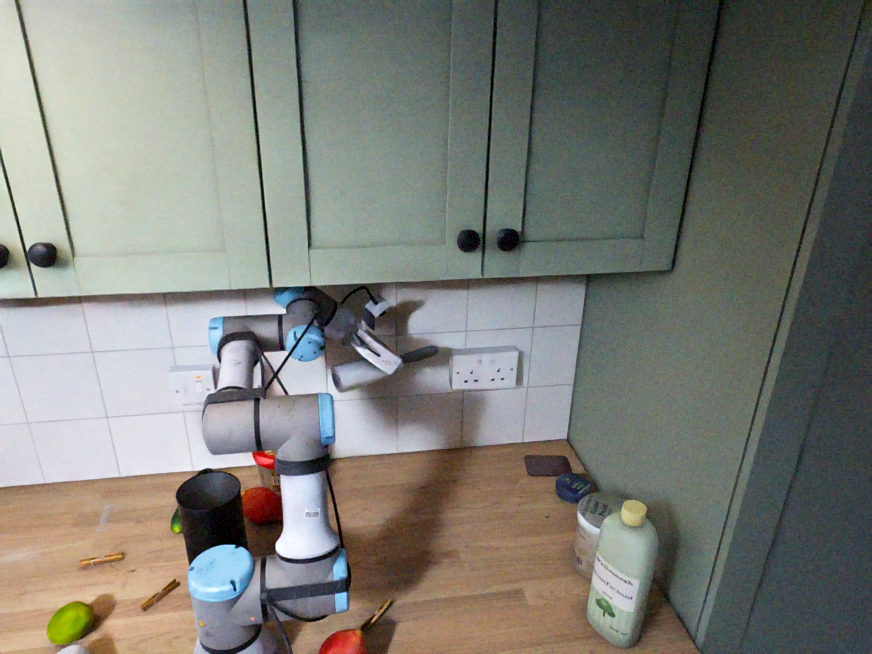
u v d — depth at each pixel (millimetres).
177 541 1237
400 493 1377
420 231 961
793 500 946
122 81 814
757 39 829
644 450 1189
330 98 863
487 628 1070
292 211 909
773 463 897
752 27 837
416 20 841
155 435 1380
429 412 1473
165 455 1405
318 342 1048
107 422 1349
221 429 865
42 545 1221
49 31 778
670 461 1100
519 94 894
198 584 878
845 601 1068
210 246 918
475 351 1404
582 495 1348
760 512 933
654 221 1010
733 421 922
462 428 1507
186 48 810
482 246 995
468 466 1467
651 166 980
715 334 953
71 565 1178
